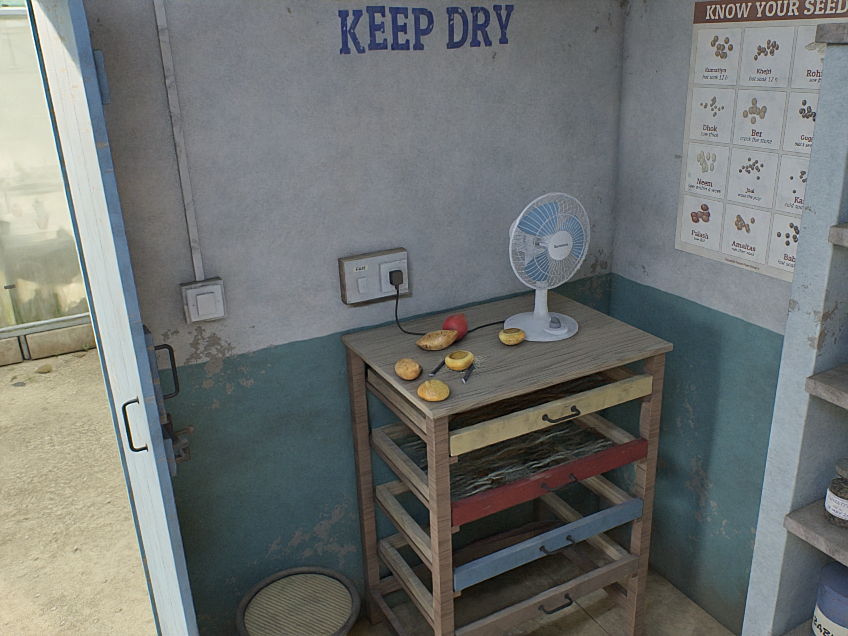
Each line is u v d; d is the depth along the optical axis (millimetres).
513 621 2057
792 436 1678
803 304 1587
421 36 2008
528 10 2136
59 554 2921
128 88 1713
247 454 2135
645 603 2549
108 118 1712
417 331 2164
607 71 2329
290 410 2158
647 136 2314
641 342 2028
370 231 2109
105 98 1289
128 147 1750
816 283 1550
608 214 2504
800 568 1826
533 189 2330
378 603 2385
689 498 2465
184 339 1949
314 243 2040
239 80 1822
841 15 1705
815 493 1755
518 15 2126
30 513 3197
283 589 2142
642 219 2405
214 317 1937
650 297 2442
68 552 2931
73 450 3675
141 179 1784
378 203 2095
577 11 2214
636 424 2630
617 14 2283
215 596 2226
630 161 2401
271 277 2011
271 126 1892
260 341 2051
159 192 1812
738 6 1937
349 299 2094
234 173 1883
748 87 1958
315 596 2111
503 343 2057
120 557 2890
